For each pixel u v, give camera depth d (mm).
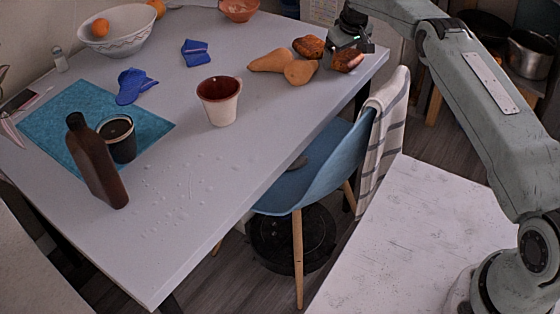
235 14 1205
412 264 630
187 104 976
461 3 2017
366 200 1035
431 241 657
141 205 766
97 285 1455
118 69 1109
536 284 388
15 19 1057
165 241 709
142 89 1013
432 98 1886
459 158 1847
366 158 908
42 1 1111
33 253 810
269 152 852
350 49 1055
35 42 1160
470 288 507
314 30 1211
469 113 481
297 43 1080
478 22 1846
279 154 847
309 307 589
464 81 481
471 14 1847
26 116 987
